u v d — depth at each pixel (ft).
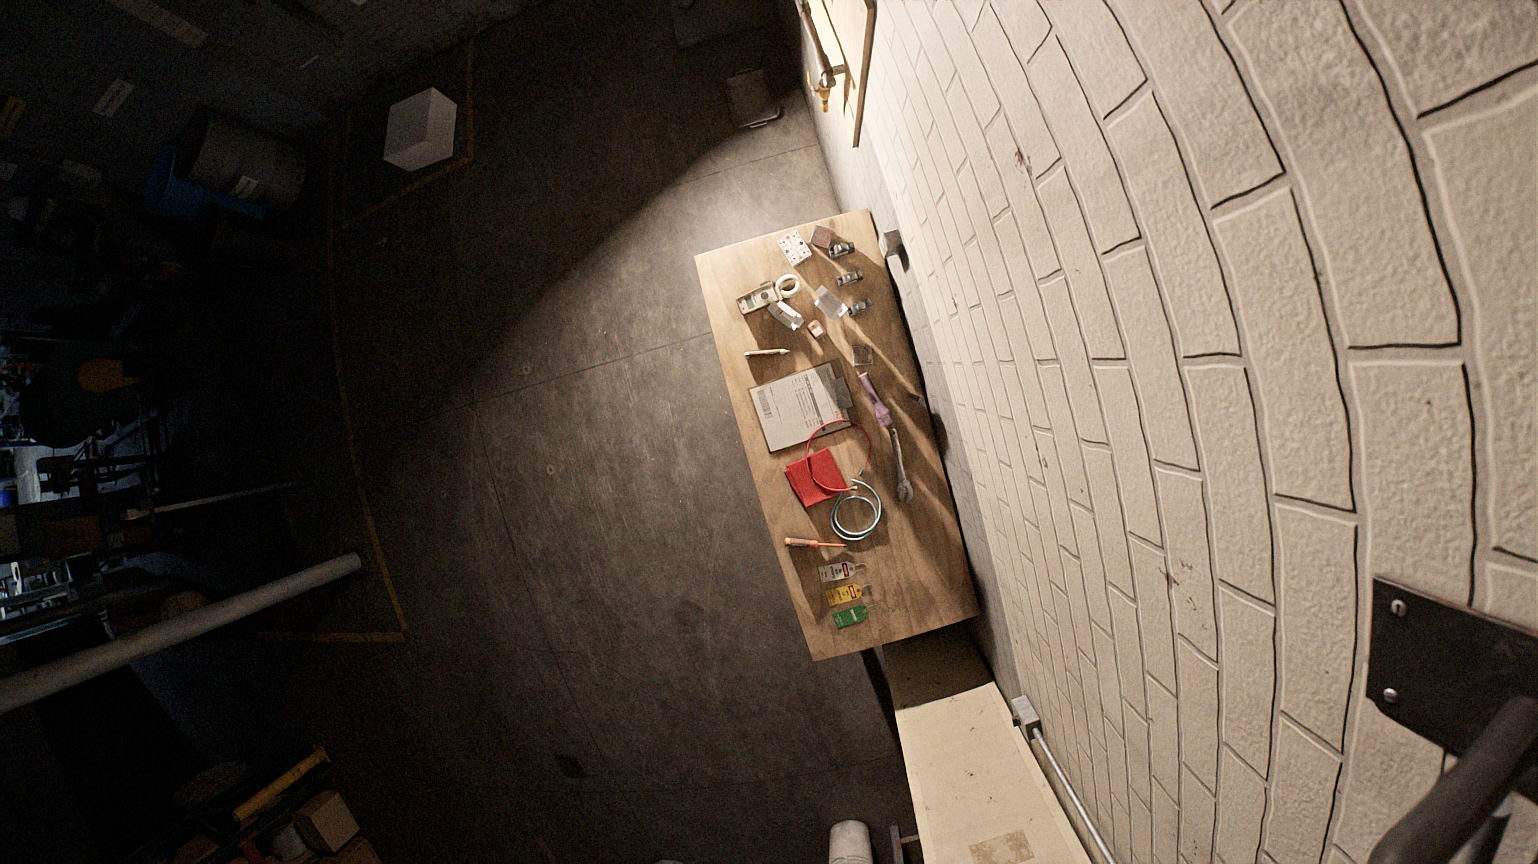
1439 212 0.373
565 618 7.346
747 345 4.890
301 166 7.916
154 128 4.808
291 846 5.023
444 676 7.157
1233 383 0.894
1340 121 0.492
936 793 3.297
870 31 2.871
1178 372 1.090
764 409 4.823
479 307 7.813
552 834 6.821
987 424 2.994
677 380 7.725
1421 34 0.317
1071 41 1.108
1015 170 1.706
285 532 7.171
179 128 5.318
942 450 4.773
